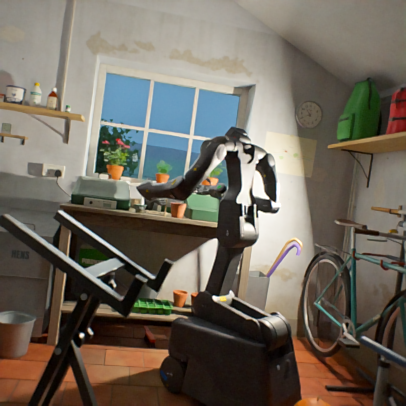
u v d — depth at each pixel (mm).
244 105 3531
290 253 3435
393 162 2972
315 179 3438
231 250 2285
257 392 1981
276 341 2087
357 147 3024
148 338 2847
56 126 3089
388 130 2625
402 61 2746
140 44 3162
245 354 2033
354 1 2491
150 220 2715
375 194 3142
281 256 3048
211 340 2101
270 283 3417
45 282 2621
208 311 2298
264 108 3340
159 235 3251
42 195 3098
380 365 1511
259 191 3366
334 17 2736
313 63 3391
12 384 2103
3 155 3039
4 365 2290
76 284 2874
